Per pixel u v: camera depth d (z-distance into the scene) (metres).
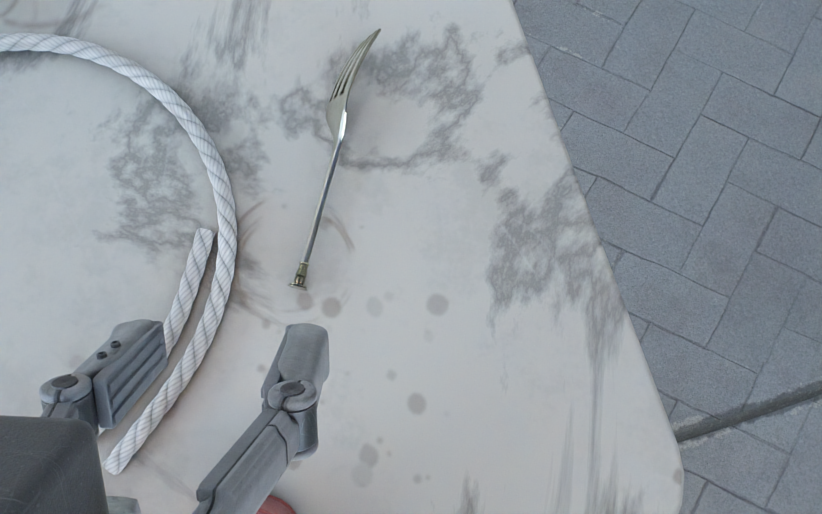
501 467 0.354
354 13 0.405
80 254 0.367
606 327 0.372
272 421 0.158
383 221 0.379
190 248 0.370
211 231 0.364
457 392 0.361
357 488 0.348
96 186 0.375
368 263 0.373
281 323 0.364
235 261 0.370
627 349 0.370
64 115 0.383
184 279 0.358
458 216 0.382
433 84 0.398
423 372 0.362
